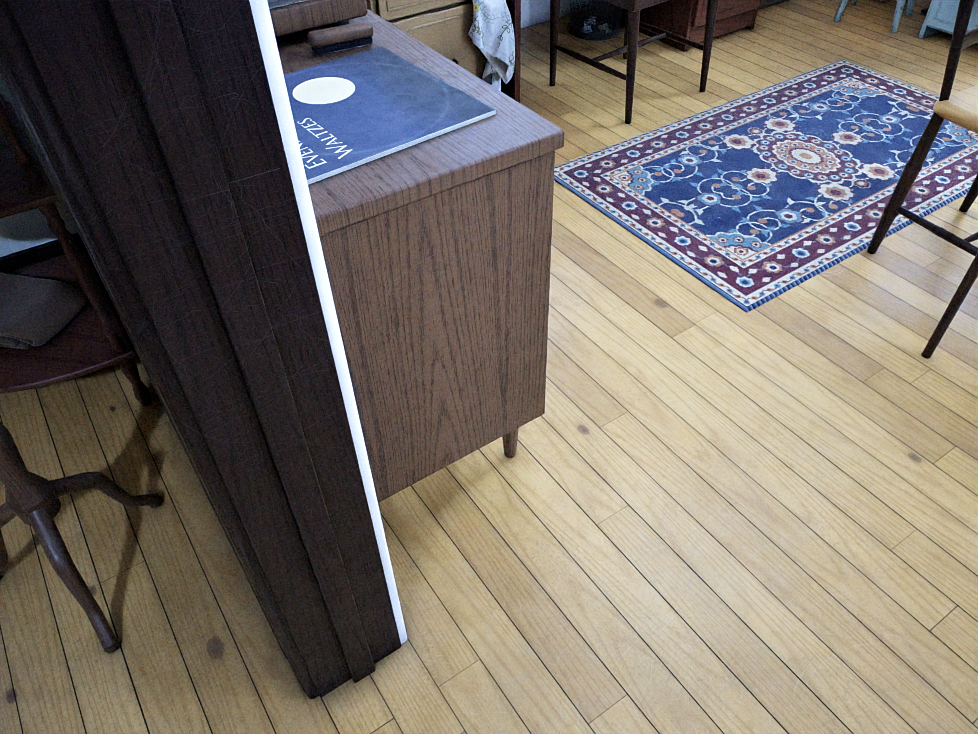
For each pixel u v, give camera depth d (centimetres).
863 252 207.1
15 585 137.8
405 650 127.7
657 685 122.7
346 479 93.2
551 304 193.2
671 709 119.9
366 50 125.1
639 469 154.5
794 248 208.0
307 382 80.0
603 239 213.6
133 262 61.2
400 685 123.4
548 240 118.0
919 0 346.3
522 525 145.2
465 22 249.3
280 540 92.7
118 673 125.7
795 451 157.3
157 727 119.3
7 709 121.7
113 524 147.0
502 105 111.0
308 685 118.5
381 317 107.0
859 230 213.7
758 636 128.4
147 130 55.9
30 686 124.3
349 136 103.5
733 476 152.9
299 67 122.1
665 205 224.7
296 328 74.9
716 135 255.5
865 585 135.0
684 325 186.5
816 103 271.5
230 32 55.3
